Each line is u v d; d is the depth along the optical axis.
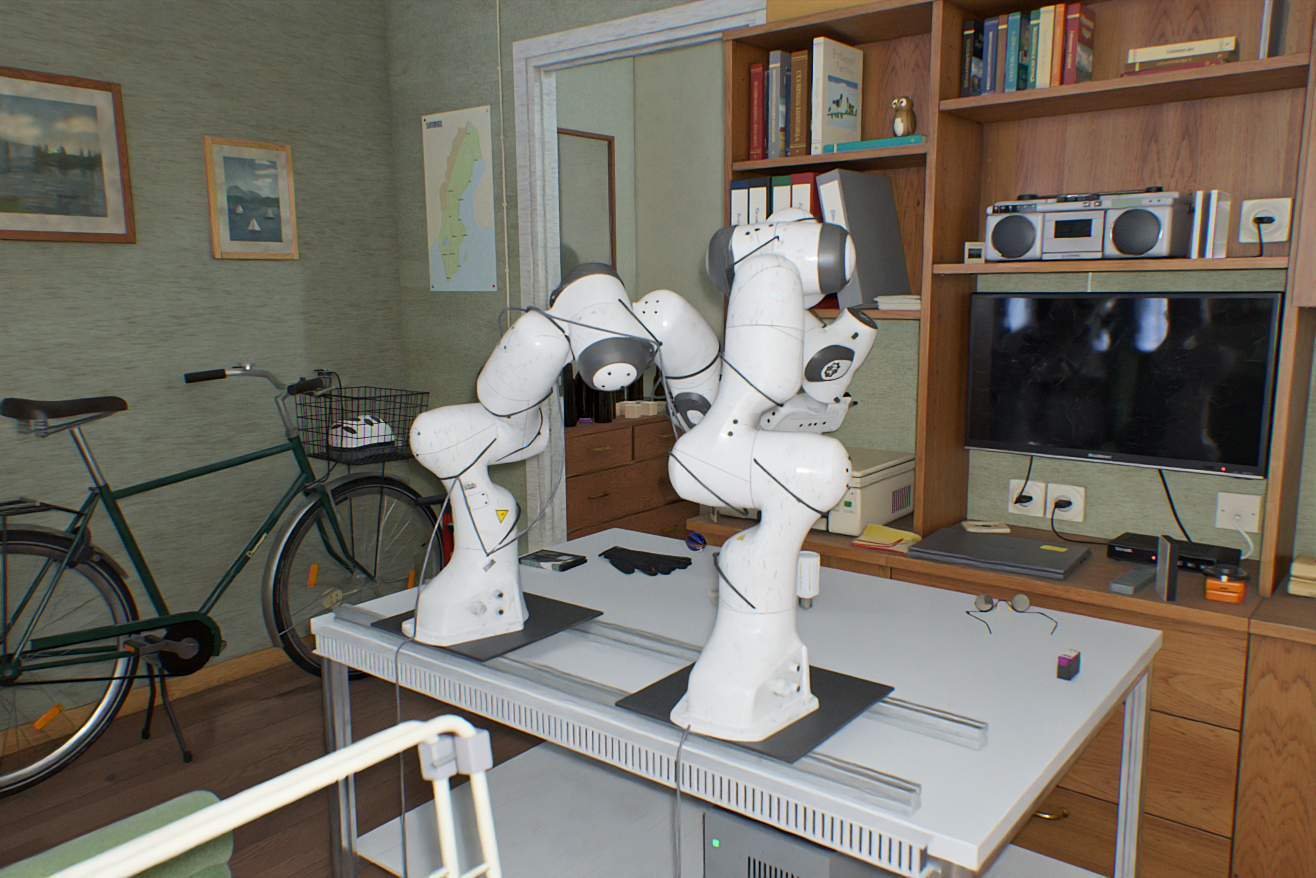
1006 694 1.558
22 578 2.951
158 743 3.015
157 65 3.106
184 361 3.252
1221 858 1.909
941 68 2.180
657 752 1.383
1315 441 2.083
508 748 2.950
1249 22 2.039
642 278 4.455
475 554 1.745
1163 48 1.971
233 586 3.457
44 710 3.034
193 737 3.050
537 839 2.047
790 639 1.418
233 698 3.331
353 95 3.635
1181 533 2.261
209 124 3.244
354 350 3.737
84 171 2.959
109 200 3.019
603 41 3.078
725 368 1.408
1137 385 2.162
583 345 1.529
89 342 3.028
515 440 1.730
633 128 4.372
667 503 4.230
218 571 3.410
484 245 3.543
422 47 3.606
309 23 3.479
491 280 3.545
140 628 2.832
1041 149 2.313
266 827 2.543
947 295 2.324
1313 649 1.770
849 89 2.504
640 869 1.940
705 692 1.366
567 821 2.113
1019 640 1.788
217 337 3.328
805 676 1.437
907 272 2.552
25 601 2.686
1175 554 1.886
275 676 3.511
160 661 2.887
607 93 4.225
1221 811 1.898
